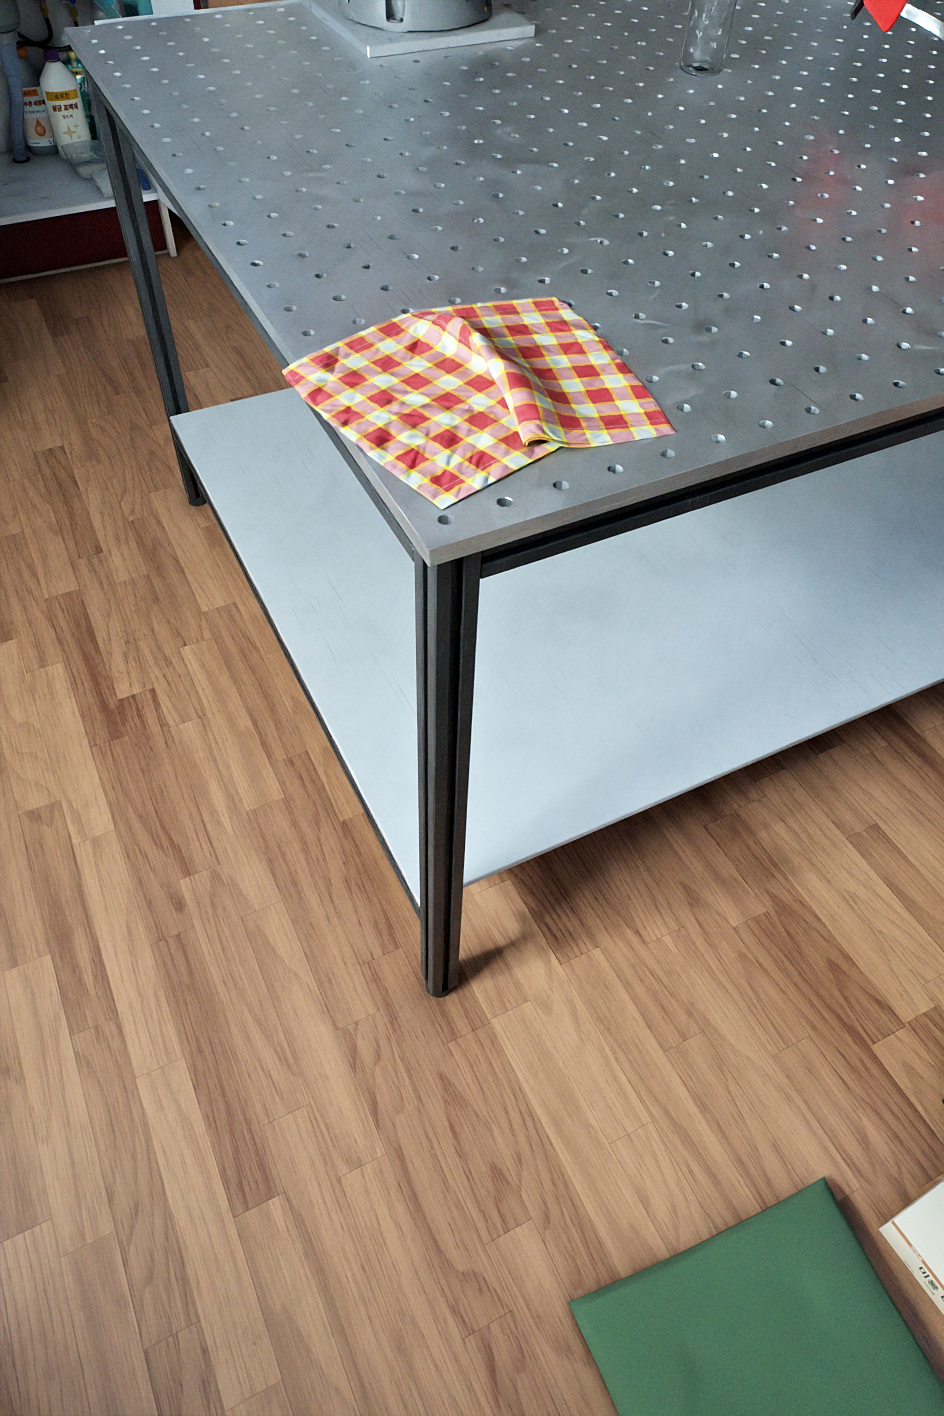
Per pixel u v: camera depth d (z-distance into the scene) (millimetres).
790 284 996
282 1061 1338
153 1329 1134
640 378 873
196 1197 1225
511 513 744
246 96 1292
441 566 750
